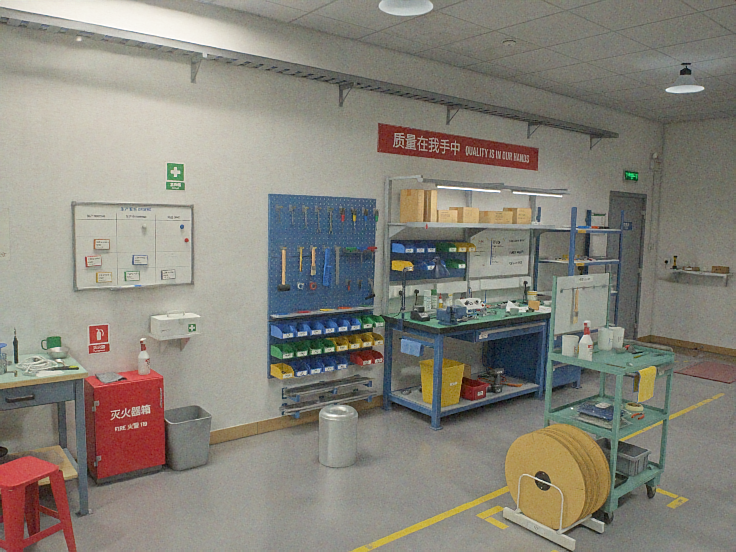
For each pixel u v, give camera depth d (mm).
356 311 4889
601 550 2908
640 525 3156
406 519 3198
